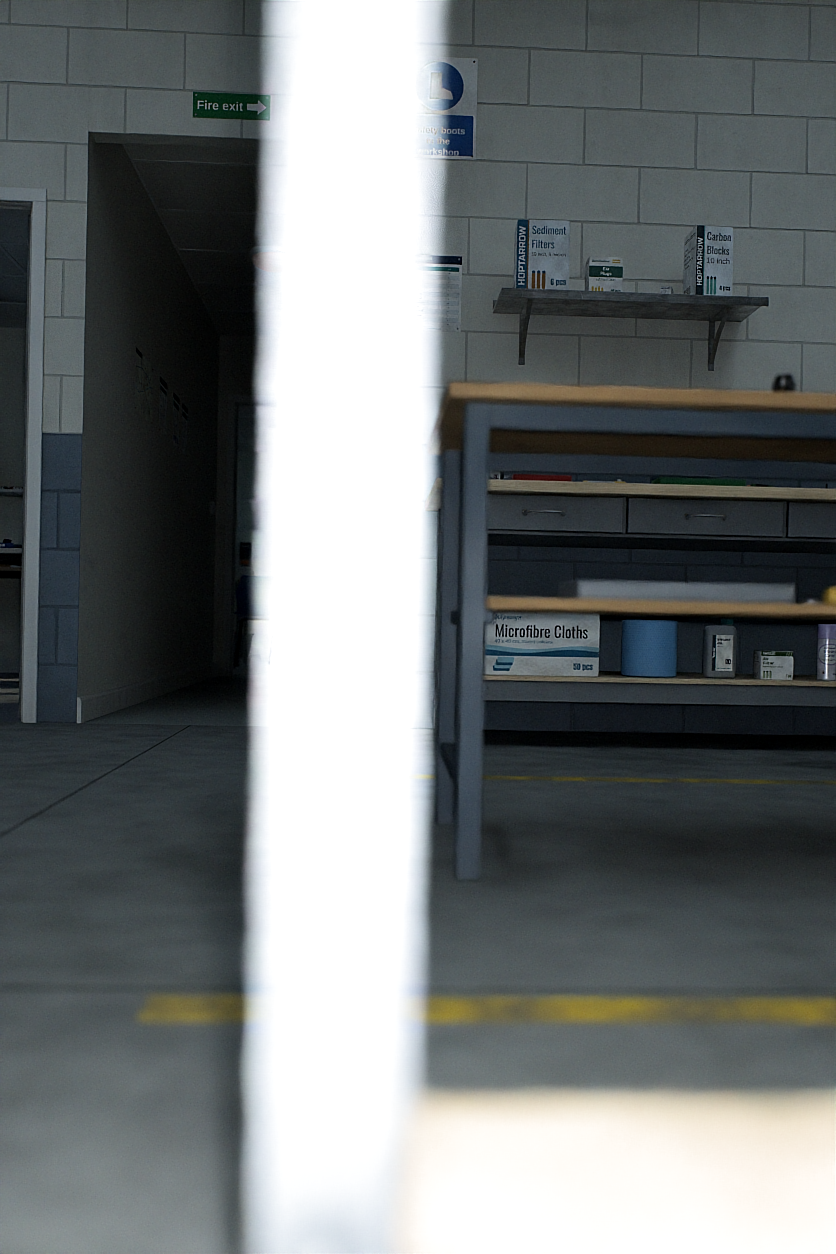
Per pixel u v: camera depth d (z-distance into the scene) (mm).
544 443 2170
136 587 5341
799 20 4406
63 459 4276
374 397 339
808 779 3097
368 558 339
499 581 4360
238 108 4297
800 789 2896
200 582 7389
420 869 1855
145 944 1395
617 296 4073
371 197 339
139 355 5292
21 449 8003
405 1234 351
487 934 1473
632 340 4380
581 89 4365
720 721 4405
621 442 2139
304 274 338
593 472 2296
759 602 1805
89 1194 788
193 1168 828
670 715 4397
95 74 4273
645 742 4014
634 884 1780
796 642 4418
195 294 6928
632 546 4164
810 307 4414
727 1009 1200
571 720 4380
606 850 2047
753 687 3766
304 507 338
